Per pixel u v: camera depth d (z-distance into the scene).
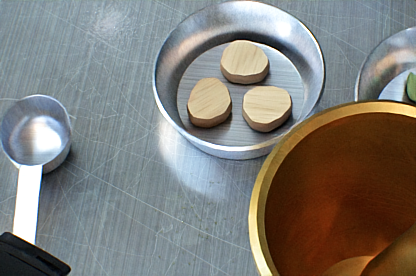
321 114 0.429
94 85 0.571
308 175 0.442
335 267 0.485
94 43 0.587
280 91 0.550
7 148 0.537
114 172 0.540
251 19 0.573
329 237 0.473
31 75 0.577
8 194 0.535
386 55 0.553
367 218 0.472
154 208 0.527
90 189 0.535
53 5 0.605
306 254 0.466
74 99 0.567
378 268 0.431
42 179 0.539
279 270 0.435
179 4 0.601
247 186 0.532
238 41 0.570
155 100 0.564
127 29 0.592
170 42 0.558
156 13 0.598
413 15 0.590
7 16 0.602
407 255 0.419
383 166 0.452
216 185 0.533
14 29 0.596
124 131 0.554
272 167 0.417
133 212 0.527
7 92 0.571
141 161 0.543
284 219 0.438
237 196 0.529
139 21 0.595
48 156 0.544
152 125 0.555
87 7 0.602
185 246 0.515
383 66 0.554
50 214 0.528
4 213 0.529
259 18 0.571
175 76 0.563
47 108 0.547
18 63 0.582
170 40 0.558
